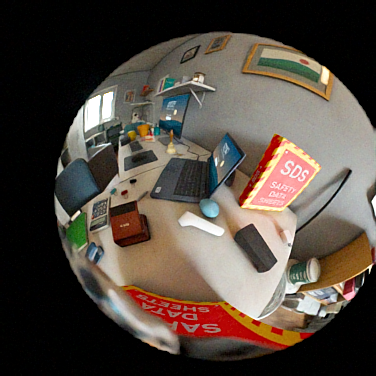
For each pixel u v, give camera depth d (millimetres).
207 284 191
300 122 293
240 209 407
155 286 143
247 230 270
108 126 961
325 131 223
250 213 407
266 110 367
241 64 218
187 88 420
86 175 147
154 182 374
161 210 302
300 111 258
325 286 190
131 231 179
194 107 629
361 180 139
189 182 411
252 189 338
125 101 863
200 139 769
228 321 63
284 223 420
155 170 427
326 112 160
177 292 154
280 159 247
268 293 189
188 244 257
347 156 180
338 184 272
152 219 269
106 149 505
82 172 119
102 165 507
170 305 94
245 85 329
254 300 171
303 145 343
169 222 284
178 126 516
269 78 225
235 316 78
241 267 246
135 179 334
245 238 251
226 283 204
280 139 209
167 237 250
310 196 418
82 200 156
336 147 215
